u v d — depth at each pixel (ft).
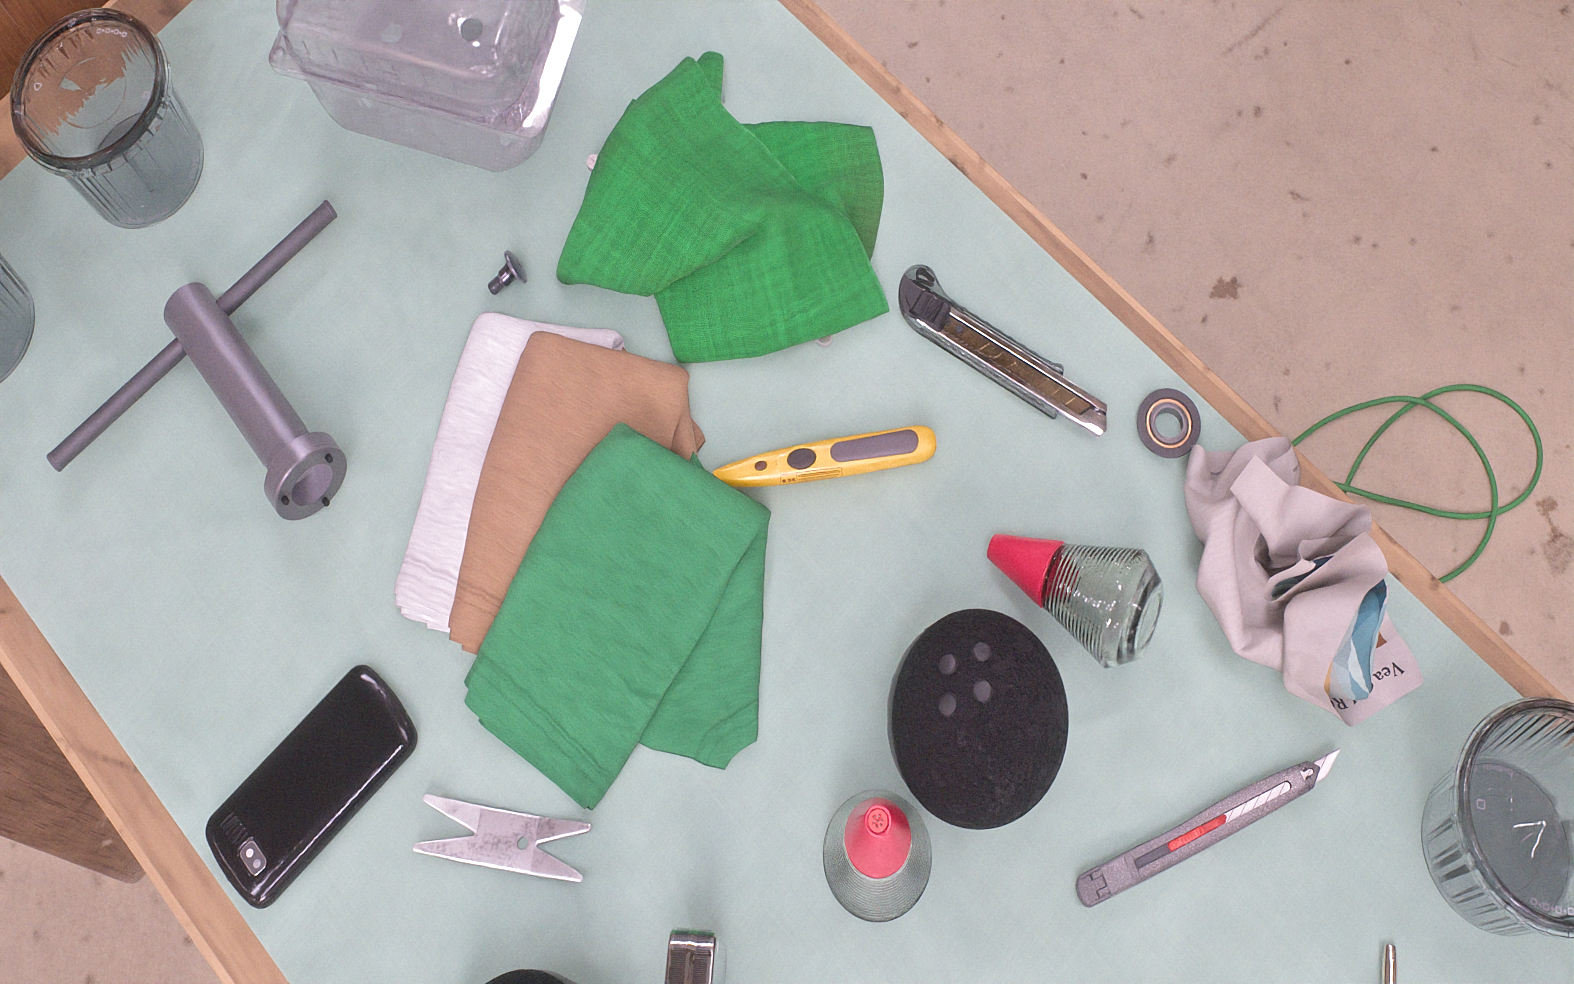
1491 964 2.515
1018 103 5.793
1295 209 5.571
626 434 2.763
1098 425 2.858
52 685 2.840
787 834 2.659
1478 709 2.652
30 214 3.175
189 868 2.712
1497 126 5.628
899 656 2.750
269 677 2.813
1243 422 2.858
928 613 2.772
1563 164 5.559
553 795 2.708
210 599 2.871
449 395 2.921
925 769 2.467
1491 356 5.334
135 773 2.775
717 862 2.651
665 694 2.739
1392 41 5.775
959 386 2.915
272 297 3.074
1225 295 5.476
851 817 2.435
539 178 3.125
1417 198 5.553
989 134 5.757
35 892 5.049
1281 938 2.550
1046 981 2.551
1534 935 2.526
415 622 2.830
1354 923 2.550
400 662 2.806
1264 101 5.726
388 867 2.685
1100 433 2.841
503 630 2.714
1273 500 2.592
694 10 3.236
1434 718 2.652
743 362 2.960
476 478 2.846
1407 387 5.317
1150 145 5.696
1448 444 5.239
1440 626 2.704
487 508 2.778
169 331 3.064
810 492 2.864
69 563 2.913
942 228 3.028
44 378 3.047
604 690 2.720
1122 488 2.826
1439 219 5.520
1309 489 2.626
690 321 2.950
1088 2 5.920
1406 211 5.539
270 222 3.132
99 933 4.991
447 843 2.675
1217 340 5.421
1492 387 5.296
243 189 3.162
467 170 3.143
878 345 2.954
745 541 2.762
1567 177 5.541
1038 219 3.026
